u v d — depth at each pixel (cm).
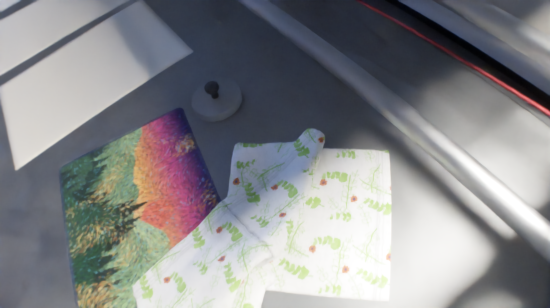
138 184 56.4
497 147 50.3
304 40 59.6
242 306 42.3
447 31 65.7
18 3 103.7
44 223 55.4
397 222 46.9
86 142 63.9
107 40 81.0
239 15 77.2
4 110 73.9
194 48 73.3
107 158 60.5
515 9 49.7
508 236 43.1
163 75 70.3
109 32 82.8
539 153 48.6
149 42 77.3
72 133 65.8
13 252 53.2
